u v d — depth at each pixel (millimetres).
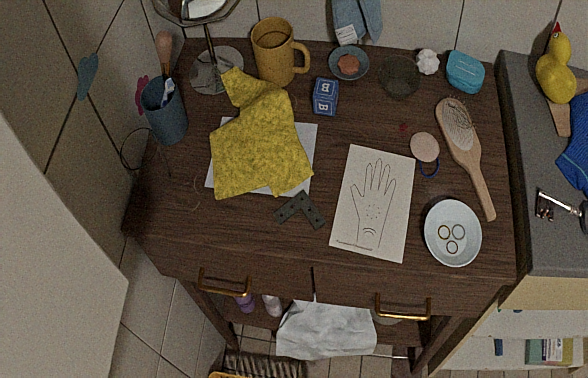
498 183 665
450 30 764
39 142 461
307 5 787
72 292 291
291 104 770
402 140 717
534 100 689
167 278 899
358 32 741
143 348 787
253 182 691
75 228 295
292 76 790
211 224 673
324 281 692
